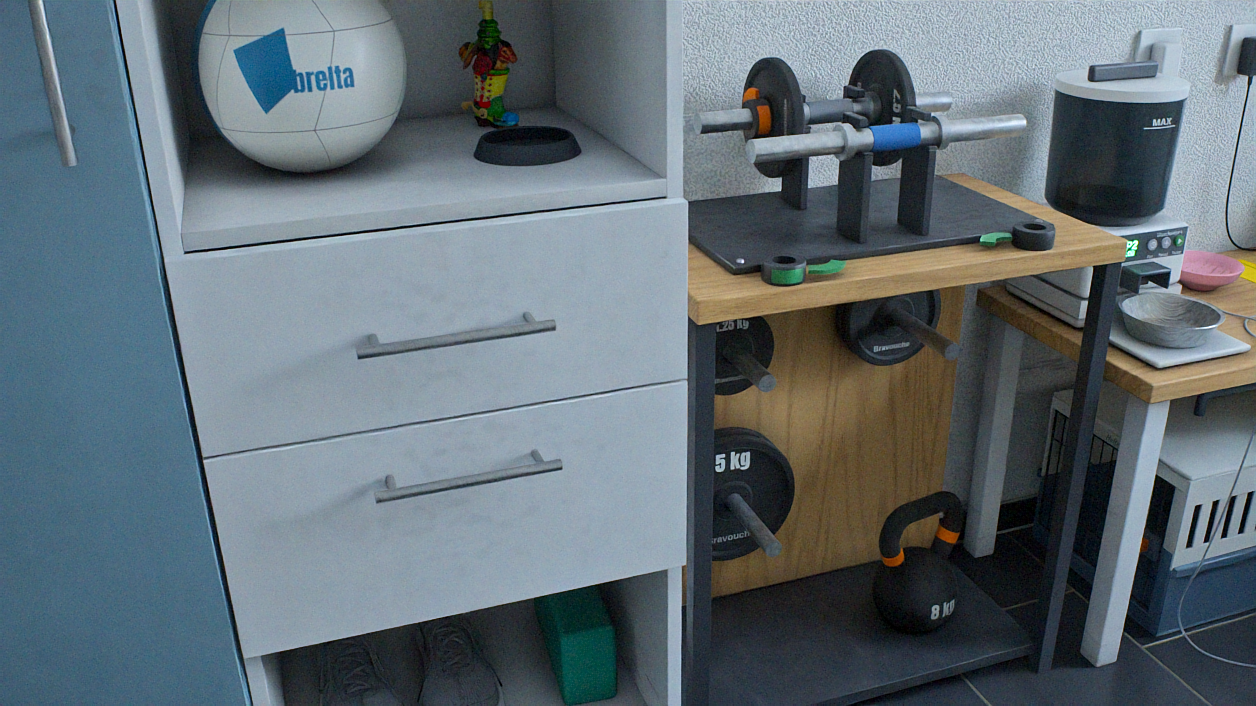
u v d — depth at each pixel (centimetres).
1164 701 163.0
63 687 109.2
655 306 114.5
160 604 109.2
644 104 114.5
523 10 141.0
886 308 163.1
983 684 167.6
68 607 106.1
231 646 113.6
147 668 111.4
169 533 106.7
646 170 114.8
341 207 104.5
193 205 106.3
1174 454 171.0
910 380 176.9
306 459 108.4
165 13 122.0
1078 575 192.6
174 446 103.5
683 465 123.3
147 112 93.5
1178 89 153.4
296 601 114.0
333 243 101.2
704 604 141.8
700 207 153.4
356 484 111.2
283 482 108.5
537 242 107.6
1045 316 170.6
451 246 104.9
